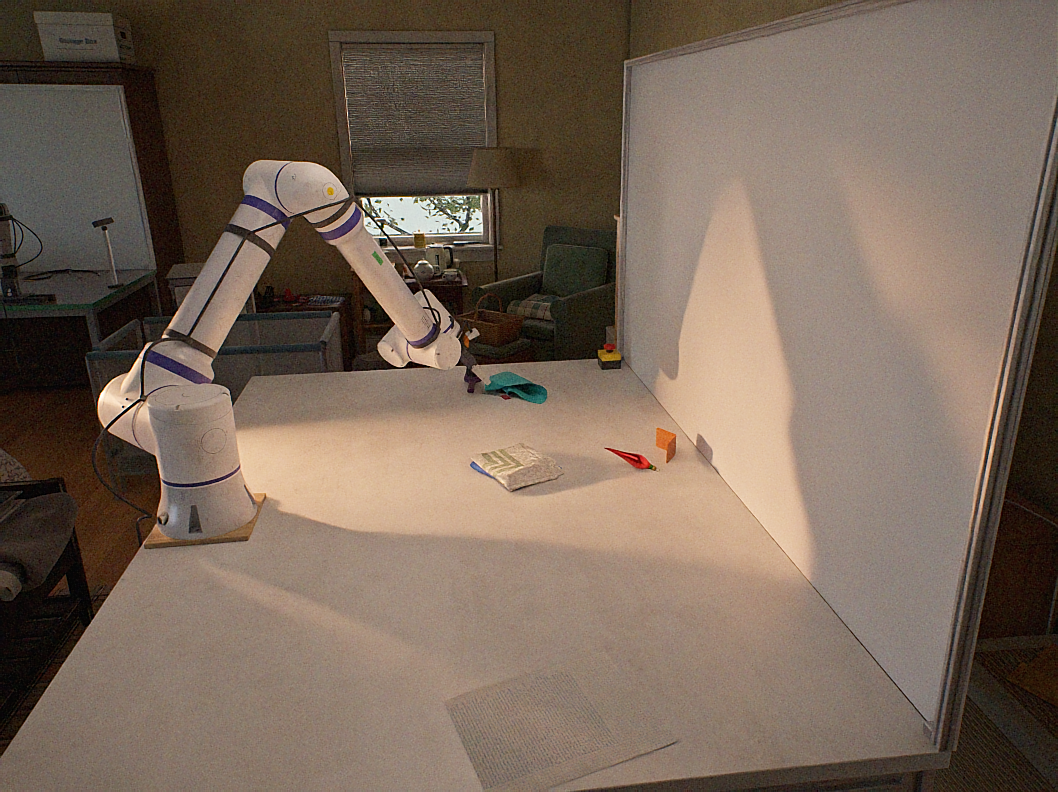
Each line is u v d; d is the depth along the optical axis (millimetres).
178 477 1639
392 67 5429
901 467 1187
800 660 1293
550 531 1695
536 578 1525
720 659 1296
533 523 1729
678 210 2155
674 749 1117
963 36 1011
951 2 1031
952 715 1096
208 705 1215
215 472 1658
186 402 1616
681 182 2118
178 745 1141
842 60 1293
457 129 5602
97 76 4681
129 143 4564
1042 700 1549
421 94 5503
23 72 4634
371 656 1314
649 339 2511
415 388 2594
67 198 4645
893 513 1215
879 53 1191
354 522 1745
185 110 5347
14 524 2521
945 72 1047
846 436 1339
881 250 1208
